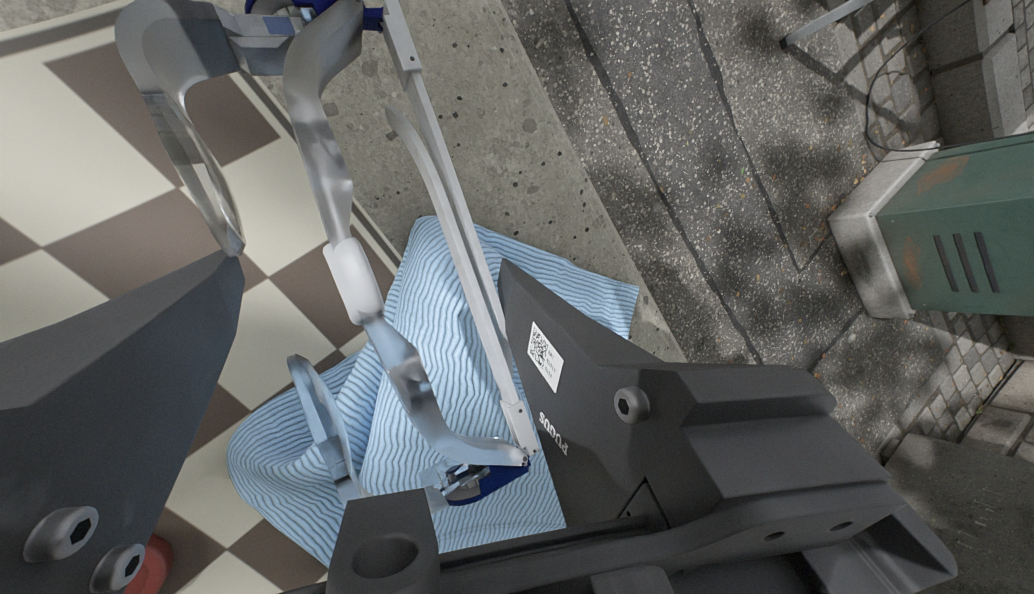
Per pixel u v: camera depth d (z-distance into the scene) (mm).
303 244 227
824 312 1677
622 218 1220
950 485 1718
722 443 63
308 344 233
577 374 91
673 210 1300
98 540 72
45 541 62
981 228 1364
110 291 199
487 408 216
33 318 192
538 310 104
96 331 72
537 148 280
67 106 190
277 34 108
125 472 75
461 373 203
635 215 1239
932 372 2036
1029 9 1701
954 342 2097
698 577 72
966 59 1688
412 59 114
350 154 233
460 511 253
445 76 250
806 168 1534
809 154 1531
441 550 256
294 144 221
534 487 257
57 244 192
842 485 63
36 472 61
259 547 235
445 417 212
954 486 1711
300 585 246
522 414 123
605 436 84
